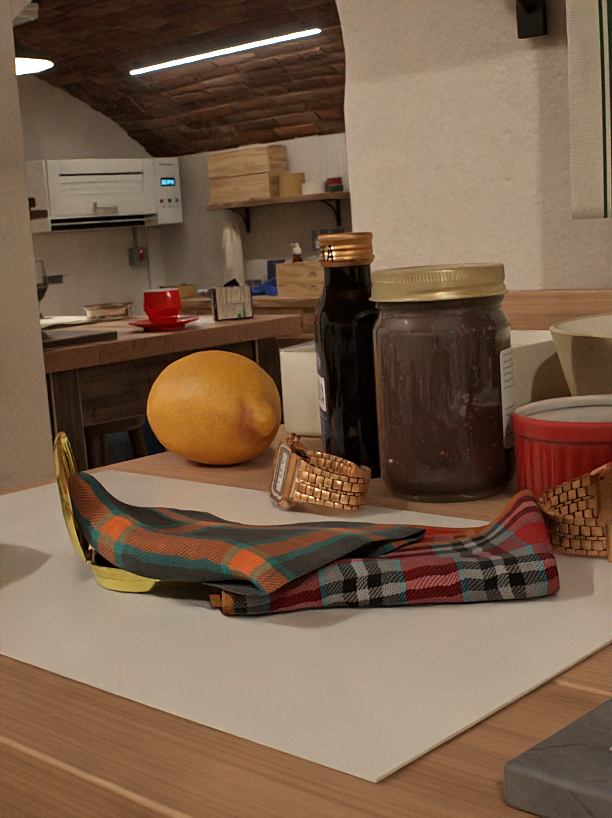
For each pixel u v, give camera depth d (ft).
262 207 17.250
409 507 1.998
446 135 3.247
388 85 3.359
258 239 17.410
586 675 1.214
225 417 2.352
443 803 0.966
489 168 3.171
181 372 2.419
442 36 3.206
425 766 1.036
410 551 1.604
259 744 1.106
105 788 1.046
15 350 6.572
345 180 16.110
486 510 1.939
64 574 1.713
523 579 1.437
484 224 3.216
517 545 1.507
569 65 2.640
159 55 15.476
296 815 0.964
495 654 1.279
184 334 7.897
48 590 1.637
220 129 17.139
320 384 2.271
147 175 17.551
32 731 1.169
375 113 3.406
